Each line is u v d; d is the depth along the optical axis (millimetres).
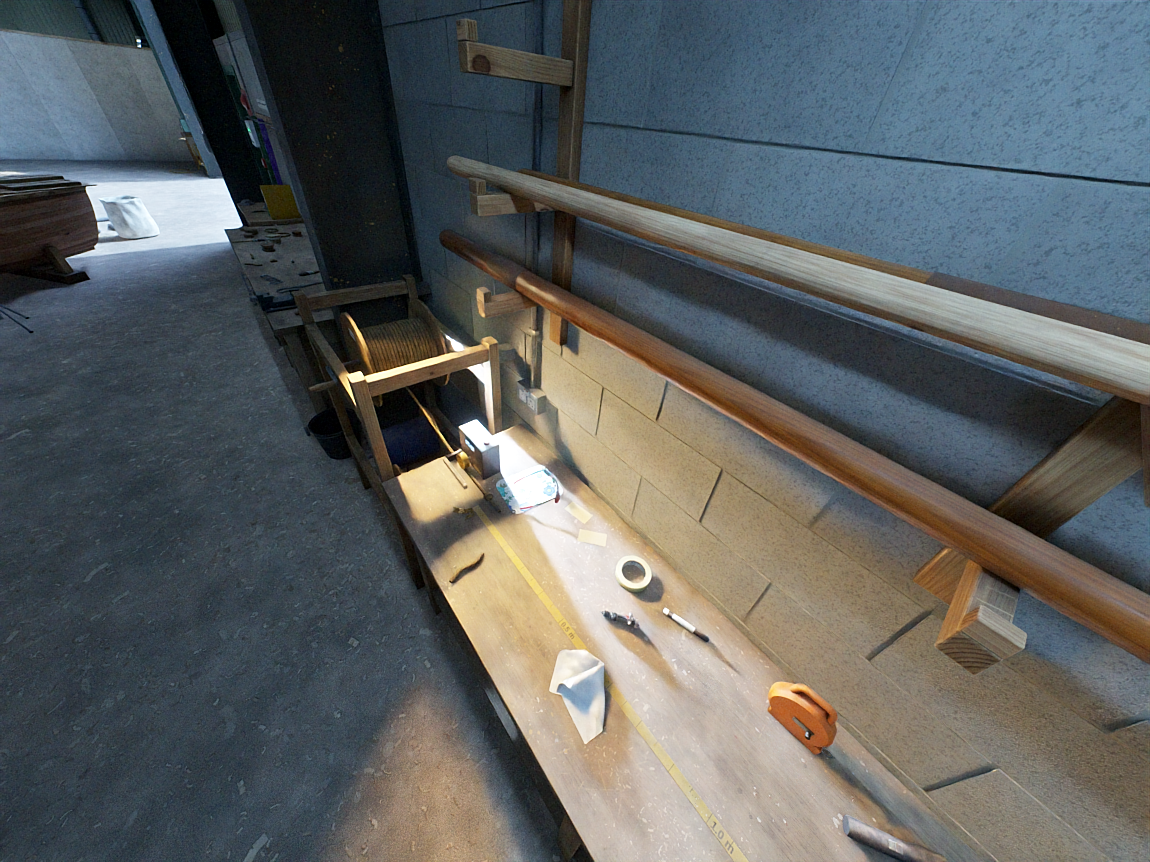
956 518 503
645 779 859
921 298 430
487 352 1560
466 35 742
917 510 527
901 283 445
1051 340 369
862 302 470
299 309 1793
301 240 3662
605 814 812
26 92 9369
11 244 4104
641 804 828
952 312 413
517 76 831
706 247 596
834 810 845
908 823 839
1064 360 366
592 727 923
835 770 898
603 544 1318
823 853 794
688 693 994
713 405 725
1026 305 442
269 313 2455
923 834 827
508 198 953
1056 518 541
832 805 851
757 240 553
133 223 5819
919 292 433
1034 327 377
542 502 1402
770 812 834
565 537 1329
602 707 950
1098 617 430
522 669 1008
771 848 793
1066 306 428
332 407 2797
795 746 926
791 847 796
